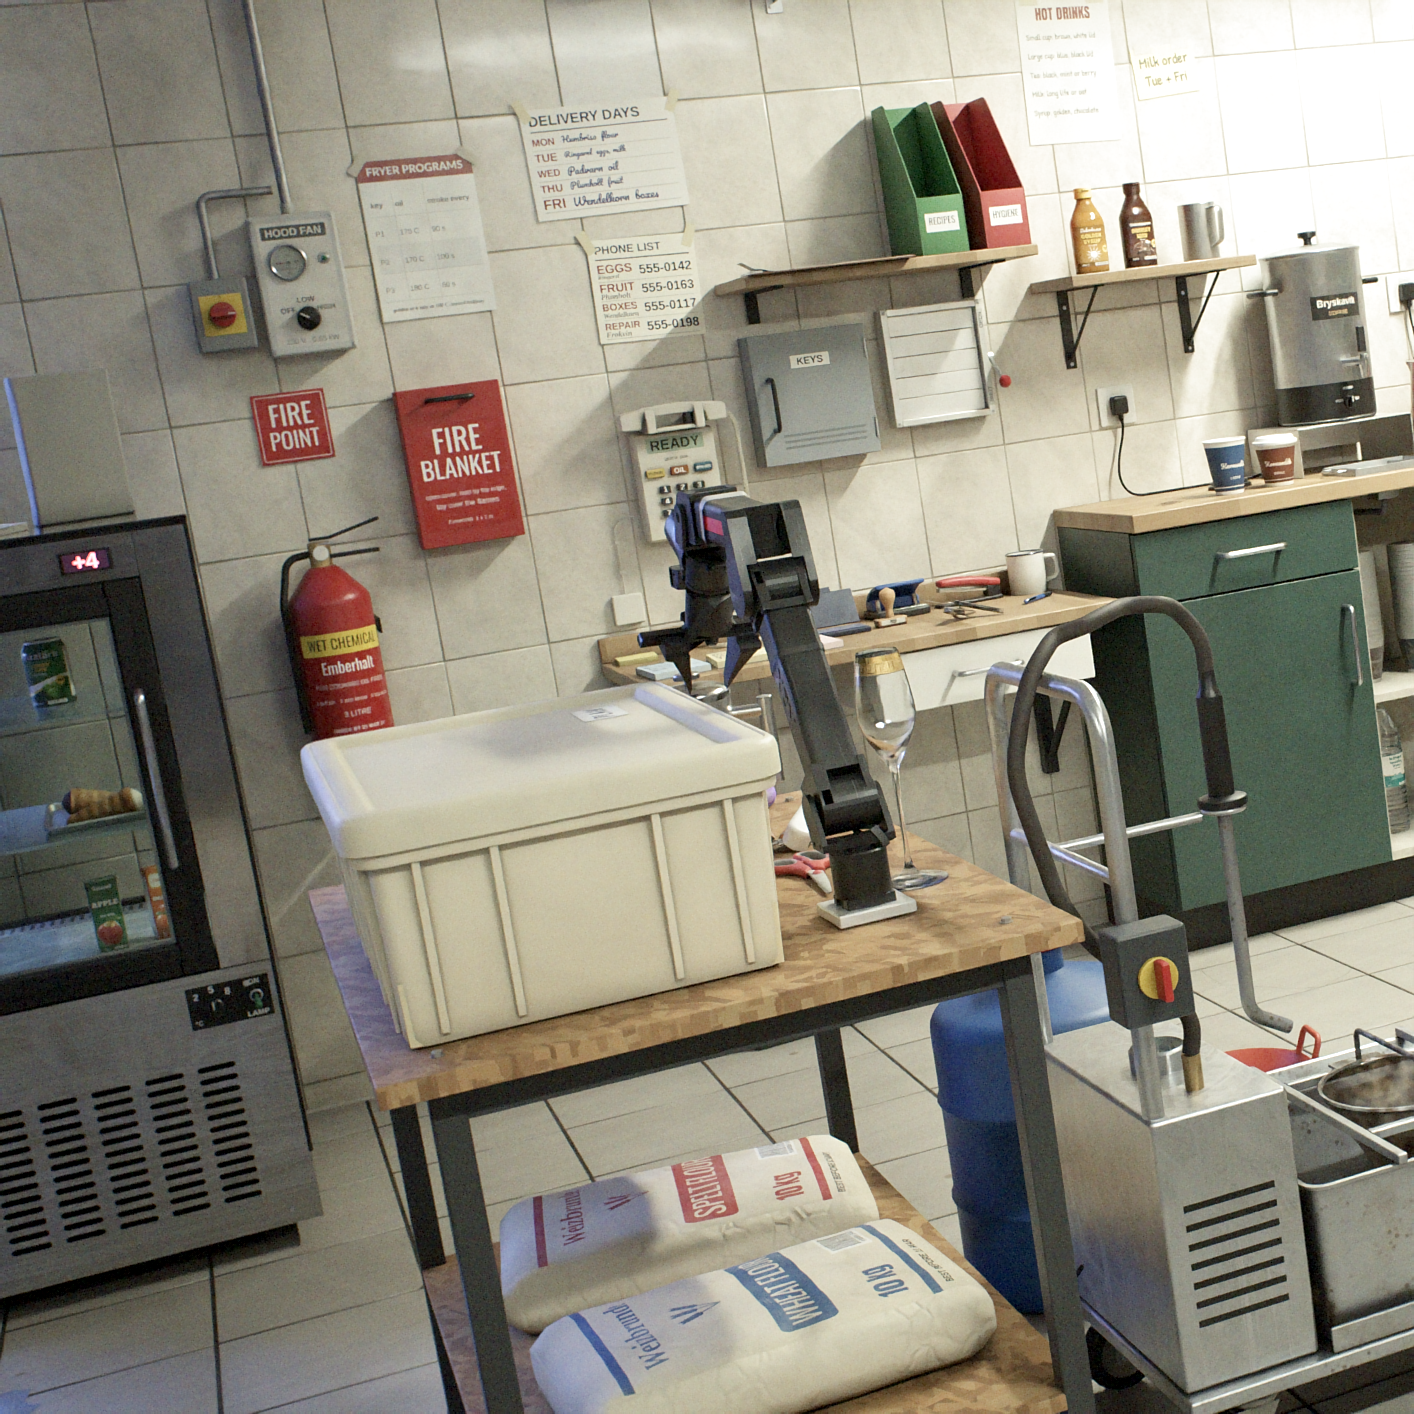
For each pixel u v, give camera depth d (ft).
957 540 16.062
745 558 8.165
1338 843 15.906
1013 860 8.986
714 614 9.119
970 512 16.080
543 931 7.124
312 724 14.098
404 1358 10.667
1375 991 14.321
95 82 13.588
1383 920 15.901
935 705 14.593
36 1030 11.658
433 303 14.475
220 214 13.934
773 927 7.437
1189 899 15.478
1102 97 16.168
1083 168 16.169
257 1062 12.108
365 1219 12.583
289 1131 12.209
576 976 7.184
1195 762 15.394
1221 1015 14.241
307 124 14.083
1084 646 14.971
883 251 15.643
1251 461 16.870
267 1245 12.379
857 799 7.919
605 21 14.743
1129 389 16.447
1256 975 14.993
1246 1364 8.321
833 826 7.904
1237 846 15.587
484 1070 6.812
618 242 14.901
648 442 14.919
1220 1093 8.286
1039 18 15.922
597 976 7.211
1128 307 16.420
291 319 13.941
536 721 8.608
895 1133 12.863
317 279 13.978
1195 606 15.279
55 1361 11.168
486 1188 12.831
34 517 12.720
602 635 15.127
